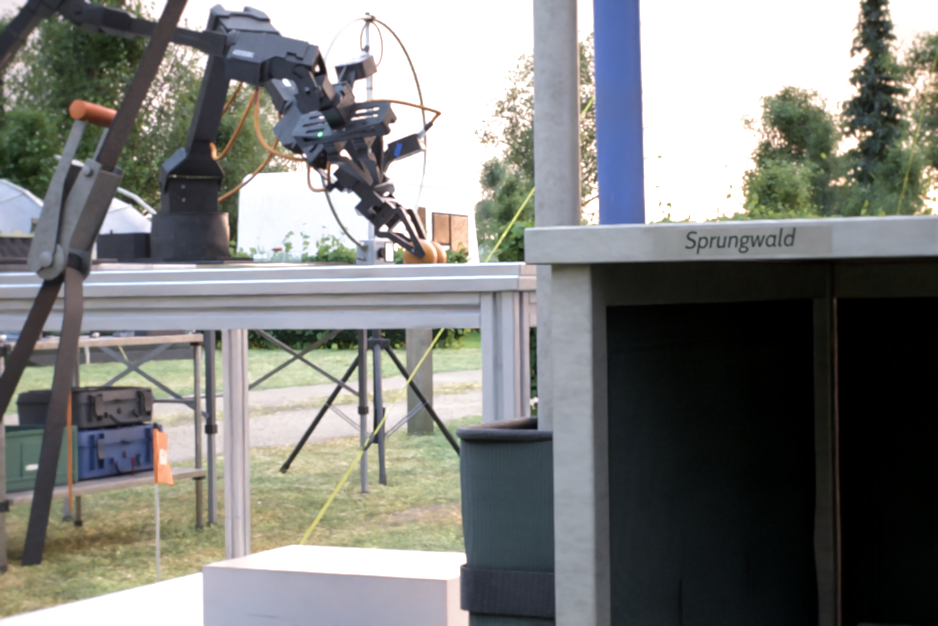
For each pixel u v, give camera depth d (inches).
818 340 46.94
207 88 125.51
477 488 40.67
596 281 33.65
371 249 305.39
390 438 388.27
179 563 208.65
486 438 40.46
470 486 40.78
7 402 63.10
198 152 127.88
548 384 42.74
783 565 44.58
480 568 40.69
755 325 43.11
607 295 34.26
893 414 46.68
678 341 38.71
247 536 144.54
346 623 106.95
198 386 237.04
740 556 41.99
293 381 638.84
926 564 46.45
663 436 37.66
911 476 46.51
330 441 380.47
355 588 106.68
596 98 38.79
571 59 42.69
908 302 46.50
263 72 106.15
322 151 114.18
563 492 33.69
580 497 33.56
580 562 33.58
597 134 38.89
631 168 38.67
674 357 38.53
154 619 119.39
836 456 47.20
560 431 33.70
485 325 73.09
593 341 33.51
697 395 39.49
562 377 33.67
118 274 79.97
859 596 47.07
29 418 227.40
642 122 38.78
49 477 61.89
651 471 36.87
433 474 310.54
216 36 105.32
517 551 40.32
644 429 36.45
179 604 125.05
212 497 243.19
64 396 62.00
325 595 107.50
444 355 873.34
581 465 33.55
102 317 80.71
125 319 80.15
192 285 78.24
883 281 46.44
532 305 74.77
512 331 72.61
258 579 109.35
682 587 38.75
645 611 36.75
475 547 40.71
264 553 115.90
